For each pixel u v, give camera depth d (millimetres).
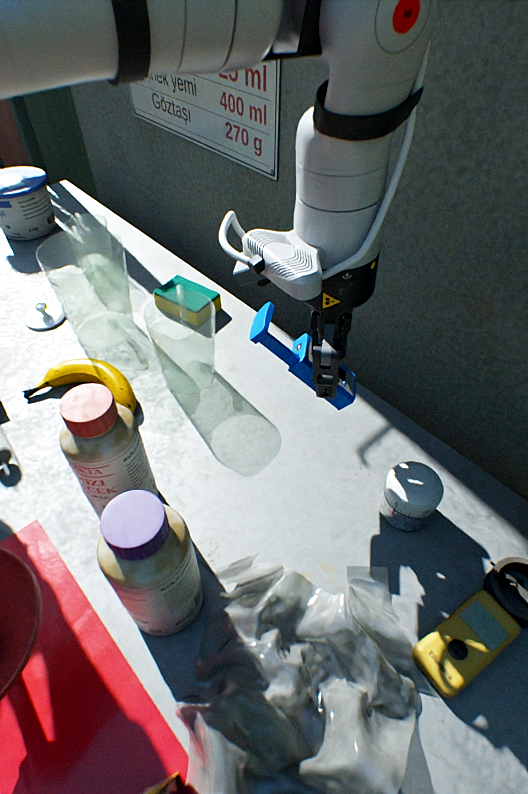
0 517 543
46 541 523
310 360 499
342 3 244
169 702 420
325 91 311
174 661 443
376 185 340
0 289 850
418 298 631
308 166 334
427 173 532
